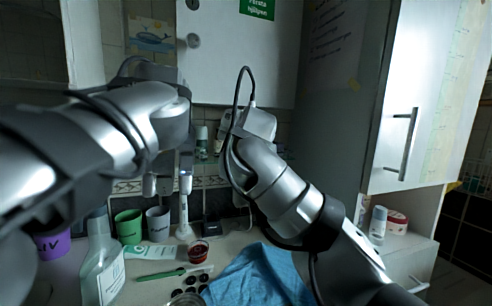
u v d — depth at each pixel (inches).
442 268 31.62
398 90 15.46
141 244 21.02
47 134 3.02
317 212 6.34
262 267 18.27
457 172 21.54
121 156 4.17
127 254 18.35
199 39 15.19
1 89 16.67
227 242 21.93
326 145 21.21
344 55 18.59
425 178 19.42
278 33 18.61
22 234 3.47
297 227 6.30
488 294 27.16
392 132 16.22
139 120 4.53
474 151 32.25
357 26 17.16
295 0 18.56
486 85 28.56
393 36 14.35
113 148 3.99
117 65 19.65
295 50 19.60
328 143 20.91
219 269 18.01
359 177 17.29
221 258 19.42
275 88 19.64
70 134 3.30
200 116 23.60
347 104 18.40
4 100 16.87
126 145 4.24
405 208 26.65
